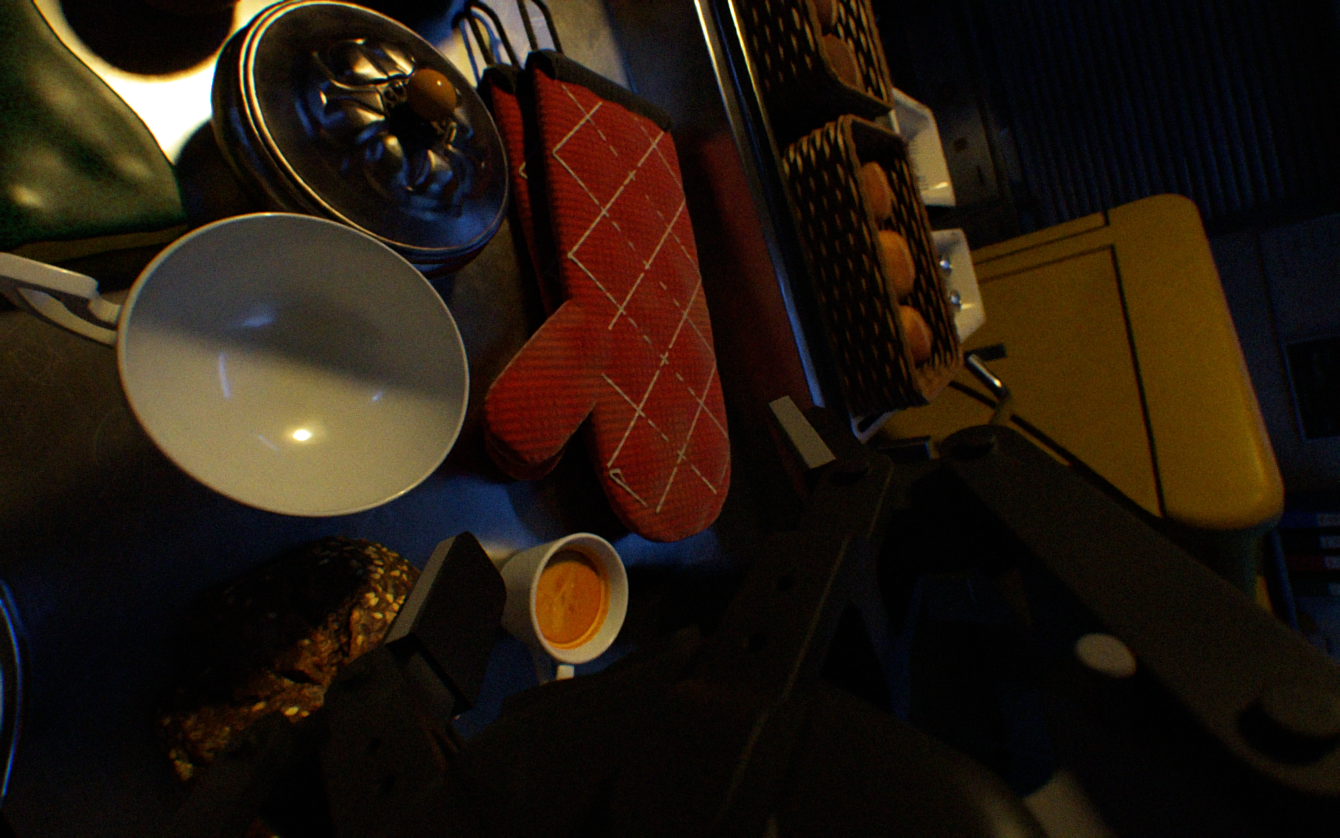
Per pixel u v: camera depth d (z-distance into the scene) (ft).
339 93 0.723
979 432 0.287
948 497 0.286
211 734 0.641
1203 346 3.086
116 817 0.620
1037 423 3.492
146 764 0.647
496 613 0.451
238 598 0.698
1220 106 7.799
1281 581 8.100
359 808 0.215
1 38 0.593
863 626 0.246
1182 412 2.998
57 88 0.626
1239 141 7.751
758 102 1.827
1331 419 7.964
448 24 1.157
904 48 7.728
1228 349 3.012
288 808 0.307
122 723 0.638
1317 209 7.581
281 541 0.784
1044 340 3.723
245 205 0.824
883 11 7.750
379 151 0.742
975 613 9.189
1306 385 8.026
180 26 0.802
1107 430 3.227
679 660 0.244
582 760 0.218
